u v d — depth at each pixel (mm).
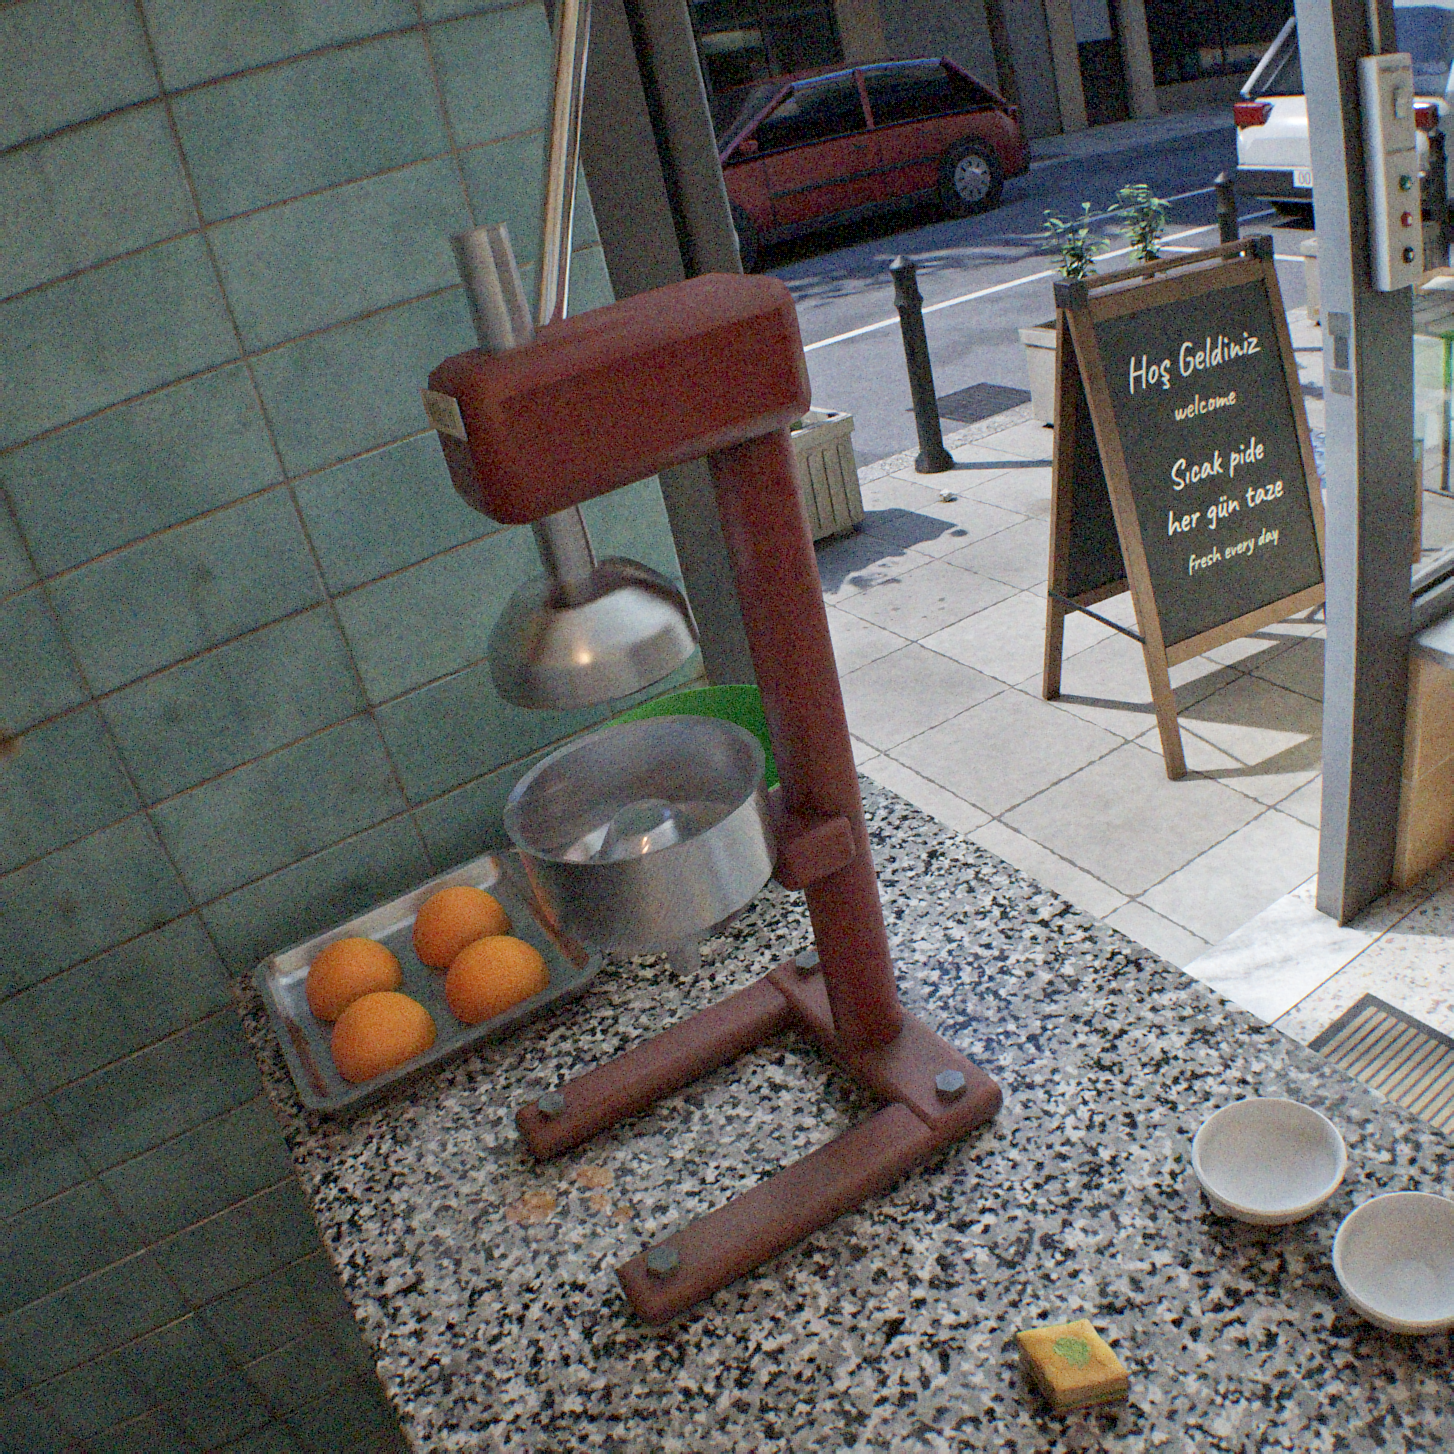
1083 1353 536
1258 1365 531
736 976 866
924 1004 802
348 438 930
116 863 945
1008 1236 632
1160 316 2375
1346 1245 552
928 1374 571
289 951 958
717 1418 572
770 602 601
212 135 799
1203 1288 576
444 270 921
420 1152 774
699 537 1190
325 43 814
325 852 1036
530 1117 753
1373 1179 603
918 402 4454
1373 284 1562
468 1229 710
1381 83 1409
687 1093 776
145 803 942
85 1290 1047
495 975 868
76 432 825
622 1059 783
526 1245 692
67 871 925
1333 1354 524
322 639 974
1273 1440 495
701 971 879
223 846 987
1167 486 2450
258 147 819
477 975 869
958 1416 547
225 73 787
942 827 968
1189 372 2419
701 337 514
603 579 548
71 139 751
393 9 828
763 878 608
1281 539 2570
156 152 784
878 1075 725
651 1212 698
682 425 524
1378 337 1613
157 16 748
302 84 817
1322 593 2625
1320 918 2125
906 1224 654
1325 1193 570
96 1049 983
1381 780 1994
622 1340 624
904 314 4298
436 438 965
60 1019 959
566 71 524
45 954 936
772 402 542
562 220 548
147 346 830
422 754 1052
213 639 929
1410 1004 1899
